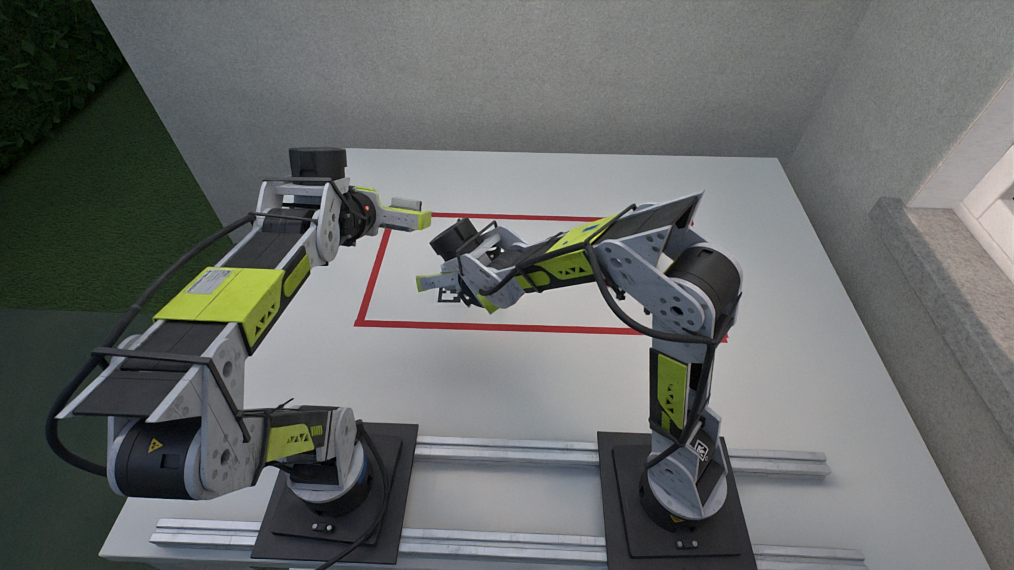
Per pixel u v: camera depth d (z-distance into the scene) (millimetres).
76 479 1627
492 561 679
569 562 669
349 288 992
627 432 760
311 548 659
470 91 1273
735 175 1219
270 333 923
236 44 1214
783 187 1189
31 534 1523
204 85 1299
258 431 422
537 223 1112
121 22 1190
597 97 1268
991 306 802
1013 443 699
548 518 715
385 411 822
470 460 757
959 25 856
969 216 918
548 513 720
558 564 675
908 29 970
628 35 1151
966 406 815
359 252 1055
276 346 904
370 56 1218
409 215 668
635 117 1304
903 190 965
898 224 926
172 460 343
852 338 913
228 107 1343
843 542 696
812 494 737
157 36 1210
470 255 607
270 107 1336
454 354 892
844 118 1152
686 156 1270
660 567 644
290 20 1165
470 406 827
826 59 1171
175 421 359
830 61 1174
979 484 789
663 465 588
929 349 891
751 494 737
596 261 424
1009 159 848
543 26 1146
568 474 755
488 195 1174
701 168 1238
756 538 699
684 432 503
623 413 819
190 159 1479
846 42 1141
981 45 814
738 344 905
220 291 414
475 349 899
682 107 1277
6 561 1477
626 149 1378
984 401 744
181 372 342
